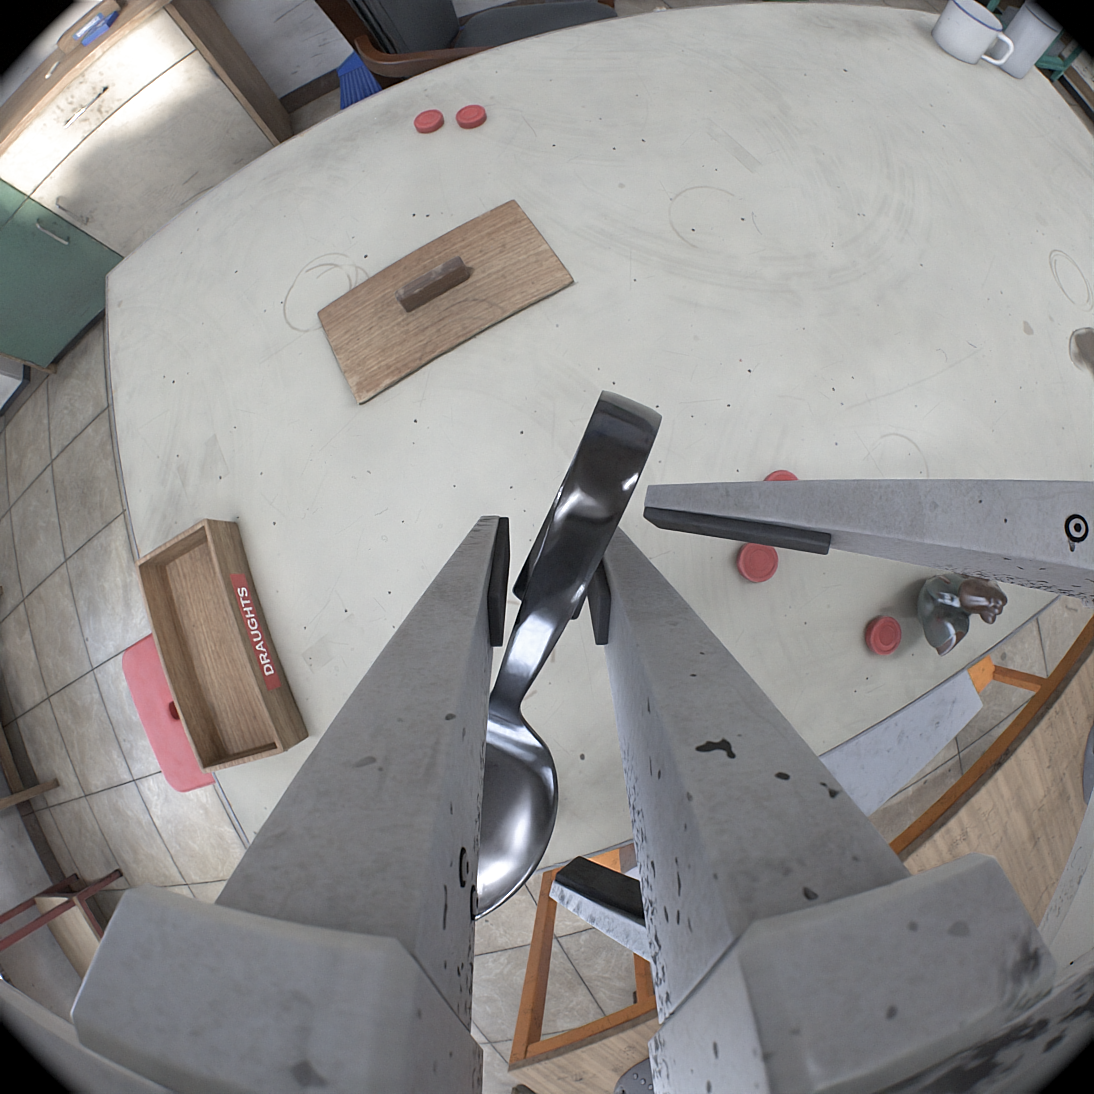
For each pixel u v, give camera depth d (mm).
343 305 378
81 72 459
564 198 377
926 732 798
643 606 66
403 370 371
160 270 410
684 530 89
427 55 527
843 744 349
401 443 380
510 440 374
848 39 359
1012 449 341
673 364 367
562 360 373
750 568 350
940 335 349
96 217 866
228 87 764
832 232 359
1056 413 337
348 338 376
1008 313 343
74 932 943
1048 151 334
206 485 394
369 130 395
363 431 383
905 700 346
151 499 400
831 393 357
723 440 363
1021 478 340
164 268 410
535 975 588
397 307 374
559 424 372
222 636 384
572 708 366
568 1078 401
